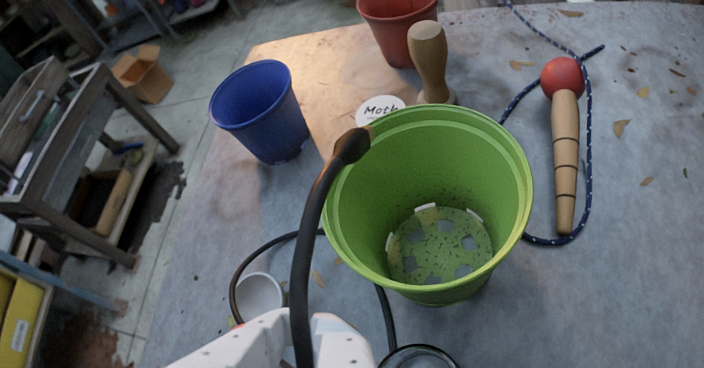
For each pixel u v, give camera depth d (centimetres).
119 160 175.8
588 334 22.0
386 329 26.4
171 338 31.3
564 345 22.2
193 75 224.0
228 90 37.3
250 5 255.7
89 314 143.7
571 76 29.4
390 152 25.7
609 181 27.4
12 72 323.5
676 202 24.3
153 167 184.7
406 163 26.9
